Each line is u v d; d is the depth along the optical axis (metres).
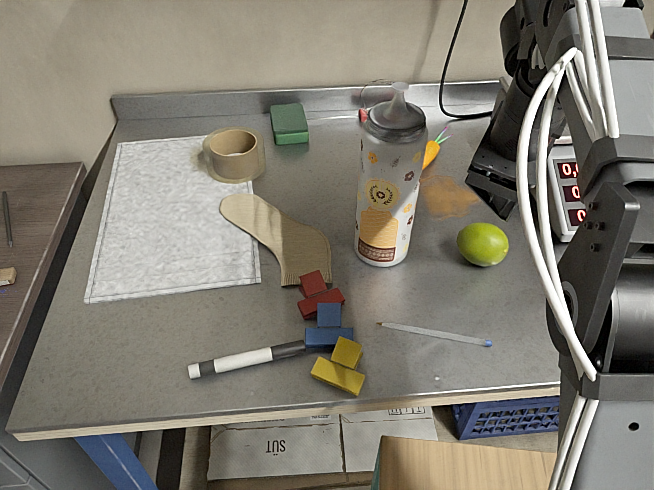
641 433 0.325
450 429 1.218
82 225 0.775
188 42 0.905
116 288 0.682
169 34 0.892
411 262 0.723
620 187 0.284
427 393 0.579
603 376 0.305
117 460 0.702
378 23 0.912
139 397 0.574
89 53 0.903
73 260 0.723
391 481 0.565
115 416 0.557
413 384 0.586
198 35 0.898
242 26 0.894
